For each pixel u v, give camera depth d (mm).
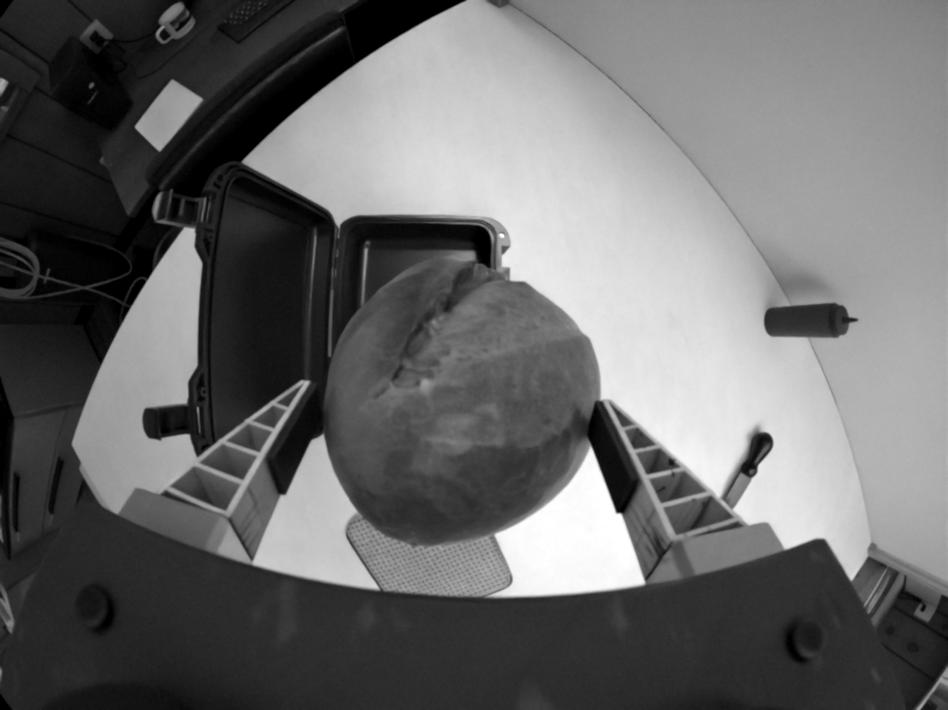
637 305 554
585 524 563
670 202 553
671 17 331
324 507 526
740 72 328
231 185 278
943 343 255
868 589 606
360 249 506
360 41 1243
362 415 90
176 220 226
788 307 521
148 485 493
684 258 558
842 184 315
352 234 463
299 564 525
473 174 524
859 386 509
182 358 494
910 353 339
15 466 545
